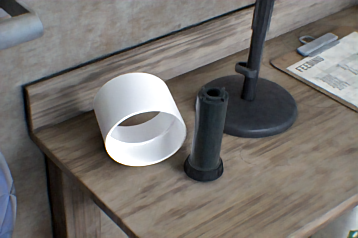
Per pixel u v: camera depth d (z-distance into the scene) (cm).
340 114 104.8
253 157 95.3
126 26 98.6
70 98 97.0
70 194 104.9
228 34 112.6
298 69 113.7
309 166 94.5
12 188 84.9
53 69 94.3
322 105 106.5
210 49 111.9
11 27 70.6
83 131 97.7
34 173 105.4
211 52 112.6
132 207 86.0
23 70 90.8
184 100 105.3
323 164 95.0
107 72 98.8
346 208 97.9
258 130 98.4
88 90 98.5
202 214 85.7
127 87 89.2
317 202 88.7
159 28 103.6
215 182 90.7
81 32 93.5
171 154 92.5
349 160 96.0
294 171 93.4
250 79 99.7
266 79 109.2
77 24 92.1
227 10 112.0
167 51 104.9
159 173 91.5
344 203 89.2
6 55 87.3
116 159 90.1
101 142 96.0
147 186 89.3
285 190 90.2
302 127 101.6
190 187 89.6
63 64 95.0
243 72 99.1
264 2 89.8
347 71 114.1
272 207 87.5
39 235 116.3
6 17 83.7
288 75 112.8
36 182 107.0
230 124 98.8
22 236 113.3
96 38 96.1
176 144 92.4
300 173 93.2
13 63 88.9
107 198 87.0
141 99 87.0
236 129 98.4
